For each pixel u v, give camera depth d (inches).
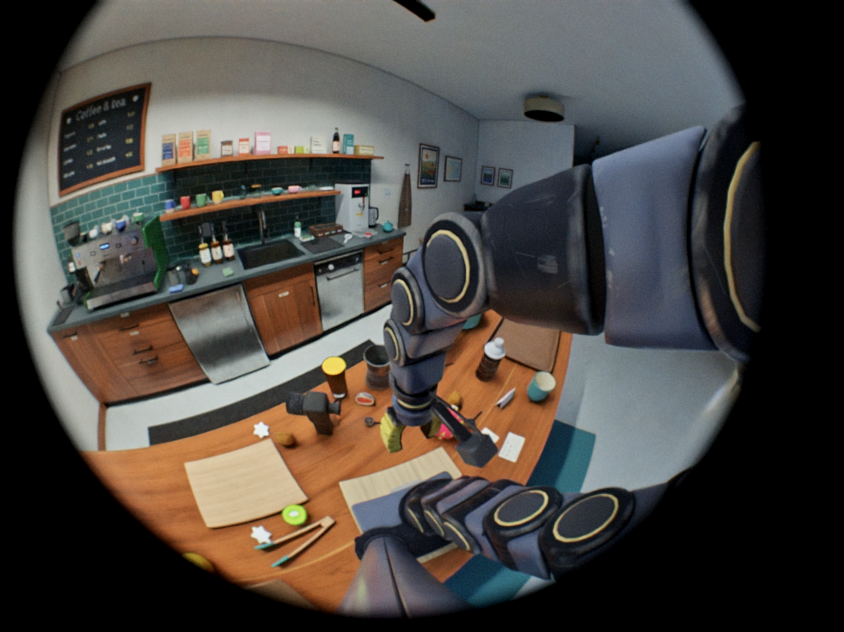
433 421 7.94
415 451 15.08
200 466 6.89
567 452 25.58
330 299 72.82
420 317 4.62
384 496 7.02
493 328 33.00
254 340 52.26
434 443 15.91
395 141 105.14
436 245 3.57
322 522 6.27
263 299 54.31
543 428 14.92
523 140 140.61
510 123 144.07
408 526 4.68
